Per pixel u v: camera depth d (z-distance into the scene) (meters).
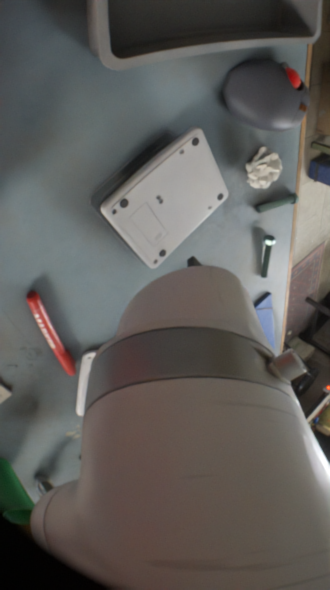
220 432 0.059
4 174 0.185
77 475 0.362
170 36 0.252
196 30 0.270
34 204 0.219
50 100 0.195
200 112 0.329
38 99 0.186
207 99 0.328
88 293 0.302
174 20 0.246
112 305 0.336
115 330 0.353
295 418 0.078
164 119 0.297
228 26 0.296
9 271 0.214
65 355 0.282
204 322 0.095
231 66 0.331
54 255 0.253
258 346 0.100
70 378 0.311
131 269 0.342
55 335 0.265
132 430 0.057
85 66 0.206
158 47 0.217
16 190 0.200
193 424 0.060
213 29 0.284
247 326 0.109
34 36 0.156
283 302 0.717
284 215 0.561
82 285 0.292
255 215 0.493
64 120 0.214
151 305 0.119
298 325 3.198
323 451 2.277
